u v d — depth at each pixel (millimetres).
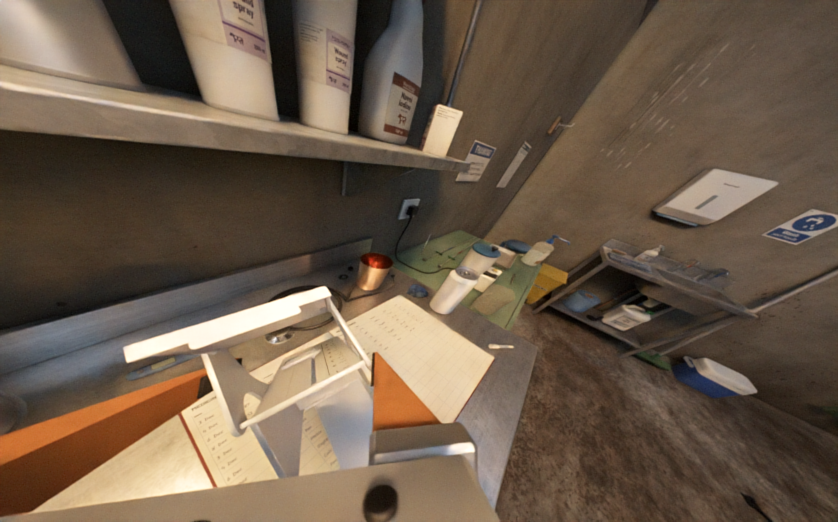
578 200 1681
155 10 179
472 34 386
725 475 1125
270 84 172
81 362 283
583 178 1599
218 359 112
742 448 1287
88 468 68
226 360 120
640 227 1564
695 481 1064
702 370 1559
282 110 286
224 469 227
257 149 143
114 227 248
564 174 1647
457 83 441
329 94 211
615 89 1309
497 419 348
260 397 134
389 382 102
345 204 487
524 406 1183
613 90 1315
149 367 289
